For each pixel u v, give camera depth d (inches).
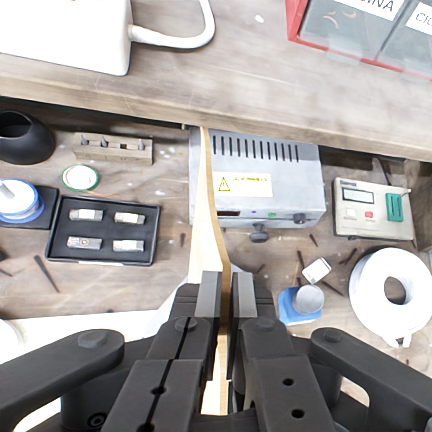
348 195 28.58
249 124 10.98
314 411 2.73
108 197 22.26
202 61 10.60
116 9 8.47
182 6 10.89
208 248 7.33
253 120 10.82
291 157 25.01
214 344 4.19
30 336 18.51
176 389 2.65
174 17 10.65
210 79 10.53
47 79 8.59
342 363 3.77
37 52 8.31
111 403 3.26
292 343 3.85
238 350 3.97
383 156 37.41
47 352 2.99
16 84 8.50
